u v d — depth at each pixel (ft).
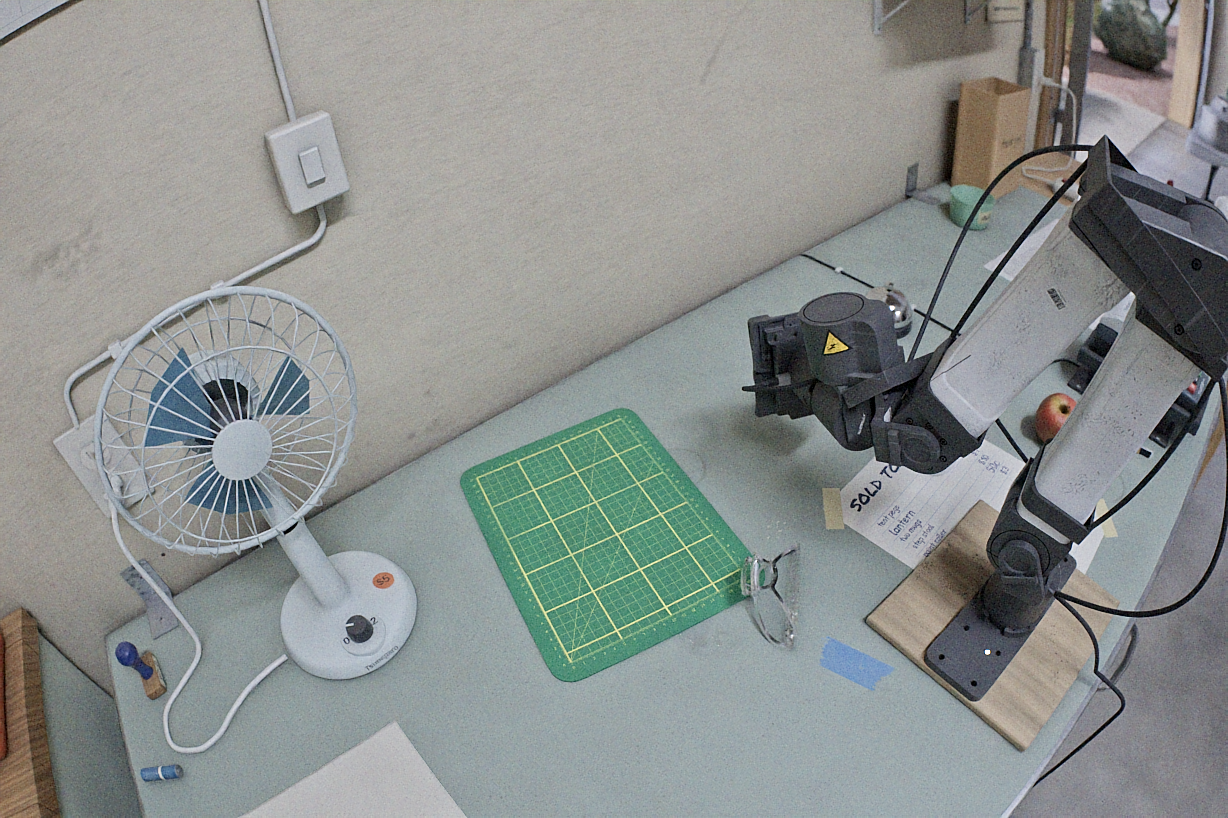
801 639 1.851
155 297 1.744
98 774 1.679
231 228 1.807
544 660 1.910
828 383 1.670
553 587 2.097
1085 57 4.339
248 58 1.574
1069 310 1.106
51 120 1.276
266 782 1.621
